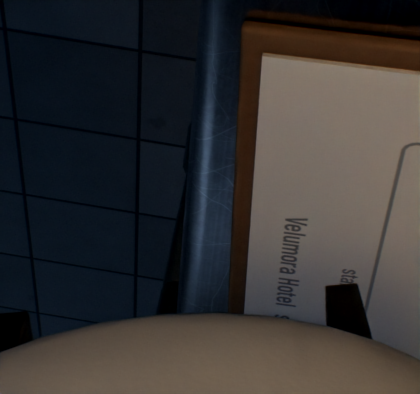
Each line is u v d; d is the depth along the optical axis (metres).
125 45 1.607
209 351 0.101
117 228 1.979
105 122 1.752
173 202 1.892
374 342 0.111
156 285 2.110
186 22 1.552
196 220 0.355
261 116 0.301
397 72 0.281
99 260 2.071
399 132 0.298
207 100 0.309
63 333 0.111
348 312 0.135
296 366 0.100
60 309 2.237
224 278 0.378
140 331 0.106
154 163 1.815
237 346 0.103
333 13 0.275
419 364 0.110
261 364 0.100
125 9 1.551
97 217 1.962
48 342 0.109
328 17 0.276
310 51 0.281
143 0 1.532
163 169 1.824
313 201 0.327
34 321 2.292
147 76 1.652
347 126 0.299
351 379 0.100
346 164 0.312
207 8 0.284
